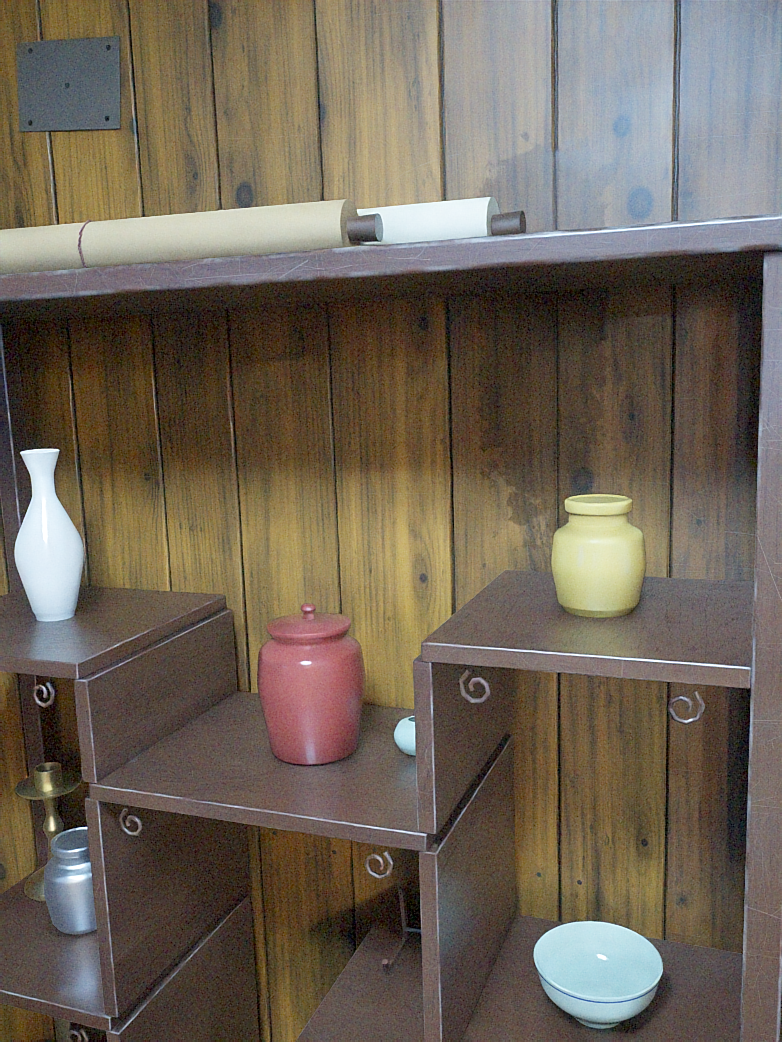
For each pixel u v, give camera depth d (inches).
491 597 38.69
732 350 39.93
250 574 49.99
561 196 41.24
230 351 48.53
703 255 27.70
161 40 46.66
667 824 44.39
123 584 52.96
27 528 44.15
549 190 41.37
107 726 39.81
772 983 30.52
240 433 48.80
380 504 46.70
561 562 35.33
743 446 40.41
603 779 45.06
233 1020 50.35
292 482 48.22
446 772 35.03
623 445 42.15
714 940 44.47
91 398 51.64
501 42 41.07
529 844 46.91
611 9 39.38
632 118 39.79
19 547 44.16
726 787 43.08
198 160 47.04
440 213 35.55
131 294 34.98
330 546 48.07
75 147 49.38
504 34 40.98
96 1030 59.35
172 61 46.64
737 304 39.57
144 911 42.63
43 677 53.79
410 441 45.61
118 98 47.89
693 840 44.03
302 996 53.39
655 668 30.23
